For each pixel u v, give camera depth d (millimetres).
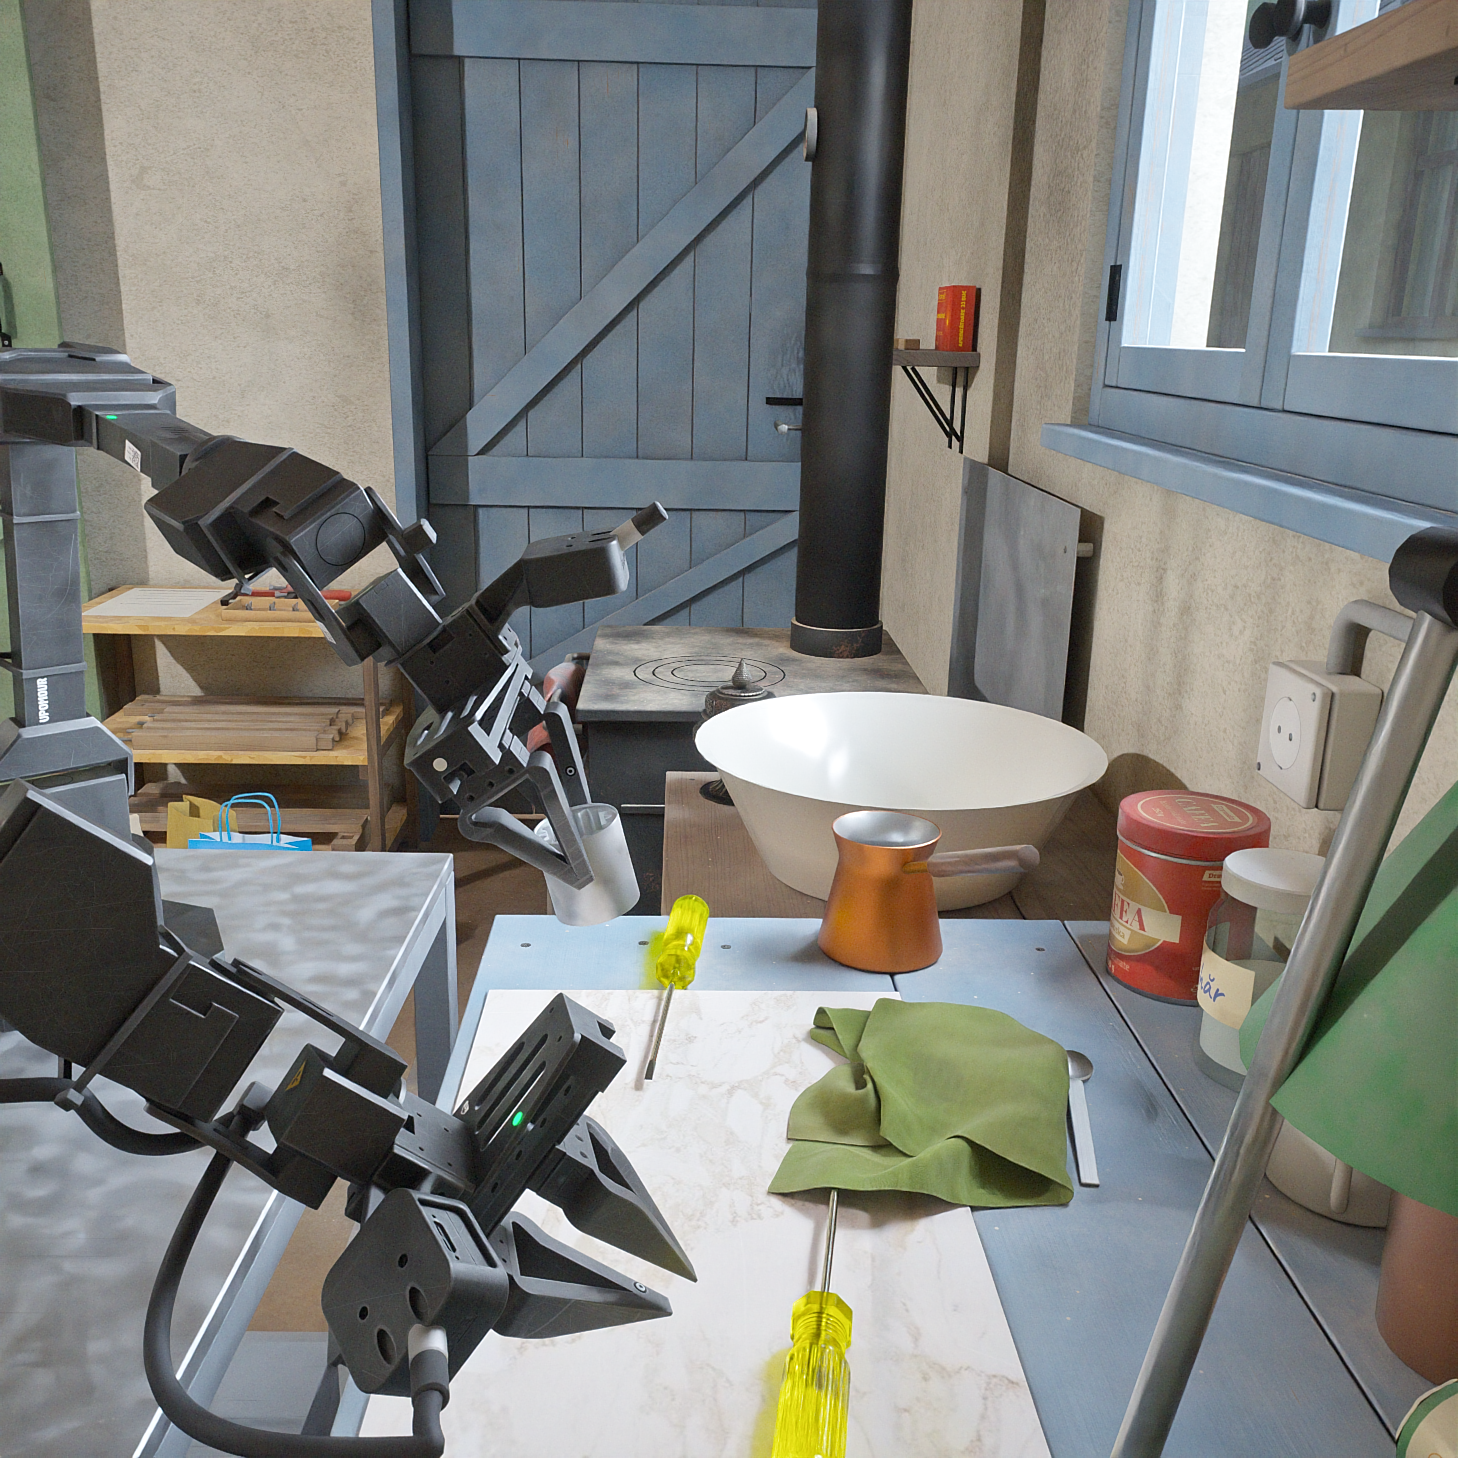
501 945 1030
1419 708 340
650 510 689
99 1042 463
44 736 993
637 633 2121
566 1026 520
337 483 685
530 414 3235
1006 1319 656
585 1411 591
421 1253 432
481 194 3103
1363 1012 354
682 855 1350
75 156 2921
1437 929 346
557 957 1012
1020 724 1408
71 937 455
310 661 3223
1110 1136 804
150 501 717
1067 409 1709
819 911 1228
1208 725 1244
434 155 3079
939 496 2538
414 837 3295
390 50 2883
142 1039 469
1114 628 1513
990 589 1976
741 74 3053
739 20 3004
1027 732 1398
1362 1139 341
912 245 2878
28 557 946
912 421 2845
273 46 2875
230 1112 519
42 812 447
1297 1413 604
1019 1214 731
